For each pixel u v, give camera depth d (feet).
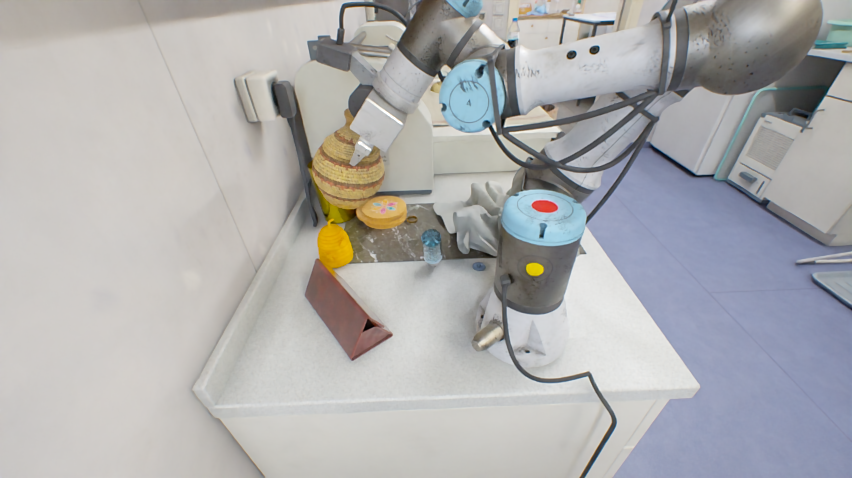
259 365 1.532
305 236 2.331
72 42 0.919
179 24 1.335
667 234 6.661
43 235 0.831
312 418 1.461
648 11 8.117
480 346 1.390
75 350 0.895
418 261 2.083
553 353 1.455
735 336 4.726
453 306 1.781
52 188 0.855
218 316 1.509
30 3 0.823
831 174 5.933
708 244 6.375
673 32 0.870
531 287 1.290
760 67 0.836
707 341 4.674
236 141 1.711
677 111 8.846
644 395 1.418
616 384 1.410
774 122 7.037
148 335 1.129
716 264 5.924
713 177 8.508
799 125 6.650
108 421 0.978
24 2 0.810
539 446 1.682
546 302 1.334
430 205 2.593
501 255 1.330
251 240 1.820
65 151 0.890
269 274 1.897
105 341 0.979
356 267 2.054
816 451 3.558
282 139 2.277
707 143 7.987
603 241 6.541
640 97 0.949
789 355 4.466
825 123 5.991
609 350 1.541
